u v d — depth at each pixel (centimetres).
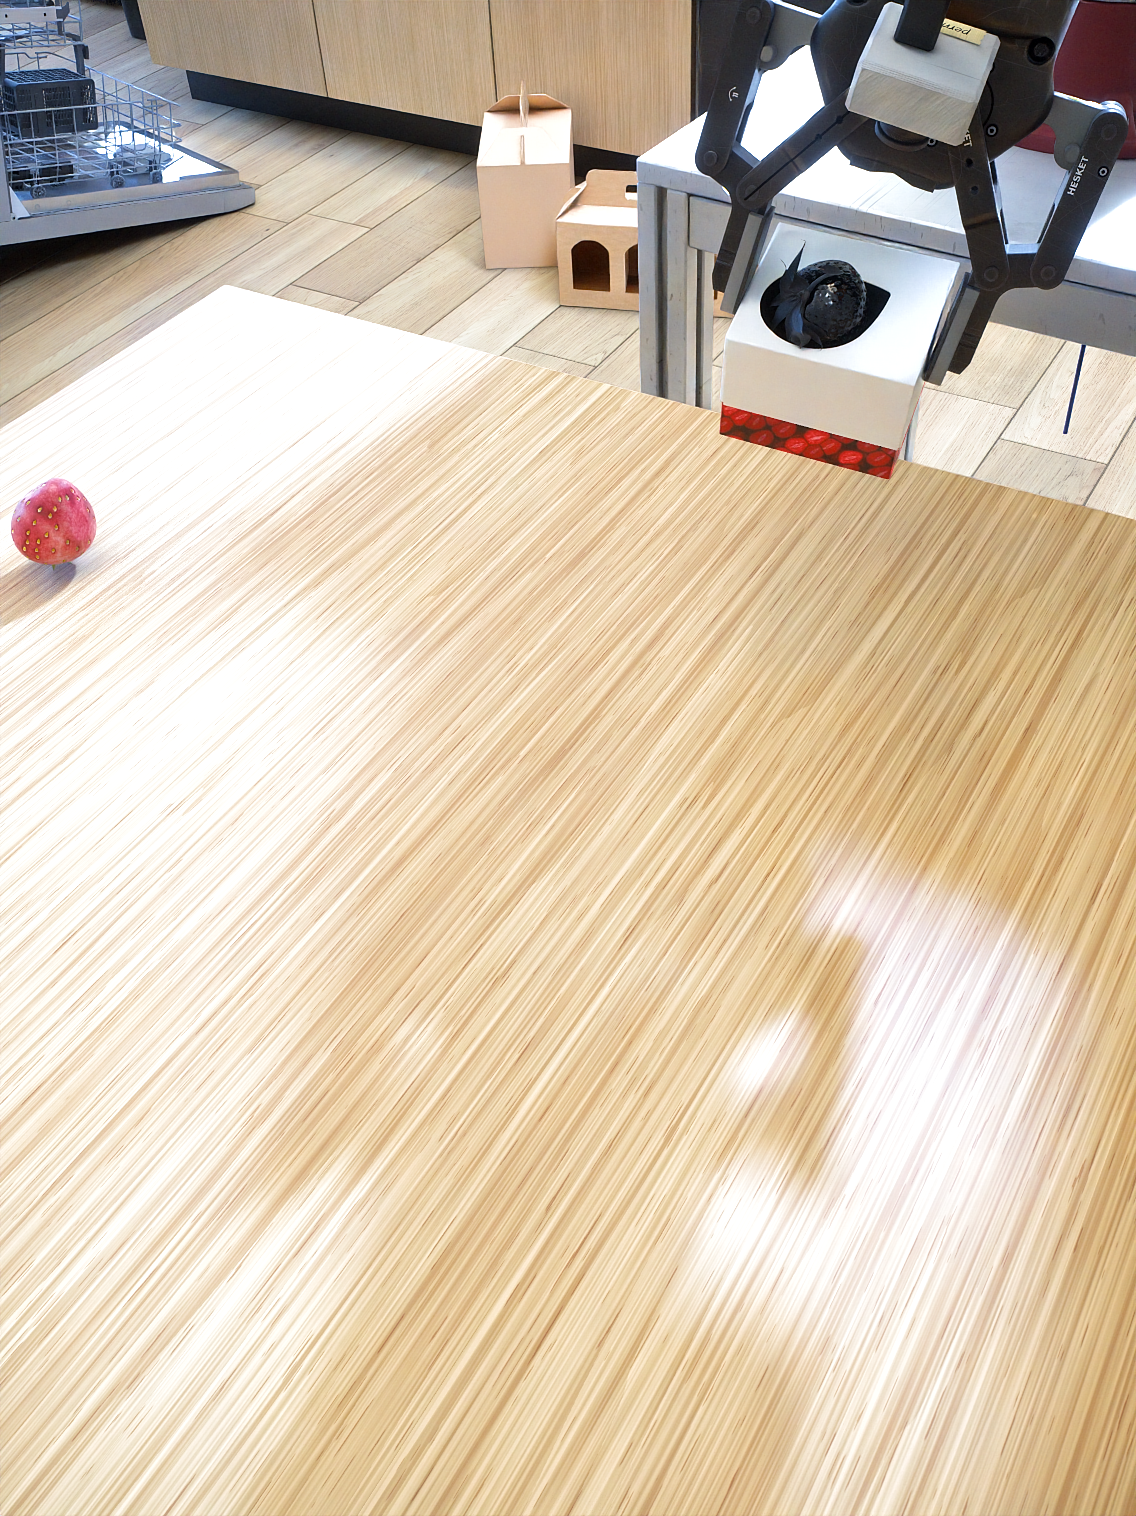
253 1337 42.9
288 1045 50.2
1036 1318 42.3
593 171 235.5
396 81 280.6
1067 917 52.7
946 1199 45.0
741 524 70.8
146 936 54.0
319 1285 43.9
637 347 235.2
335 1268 44.3
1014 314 90.3
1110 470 204.3
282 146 300.8
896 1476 39.4
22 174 251.3
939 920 52.8
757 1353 41.9
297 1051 50.0
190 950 53.4
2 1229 45.8
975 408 217.4
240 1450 40.6
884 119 43.3
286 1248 44.8
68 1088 49.4
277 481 75.4
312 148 299.4
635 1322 42.7
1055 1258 43.5
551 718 61.5
